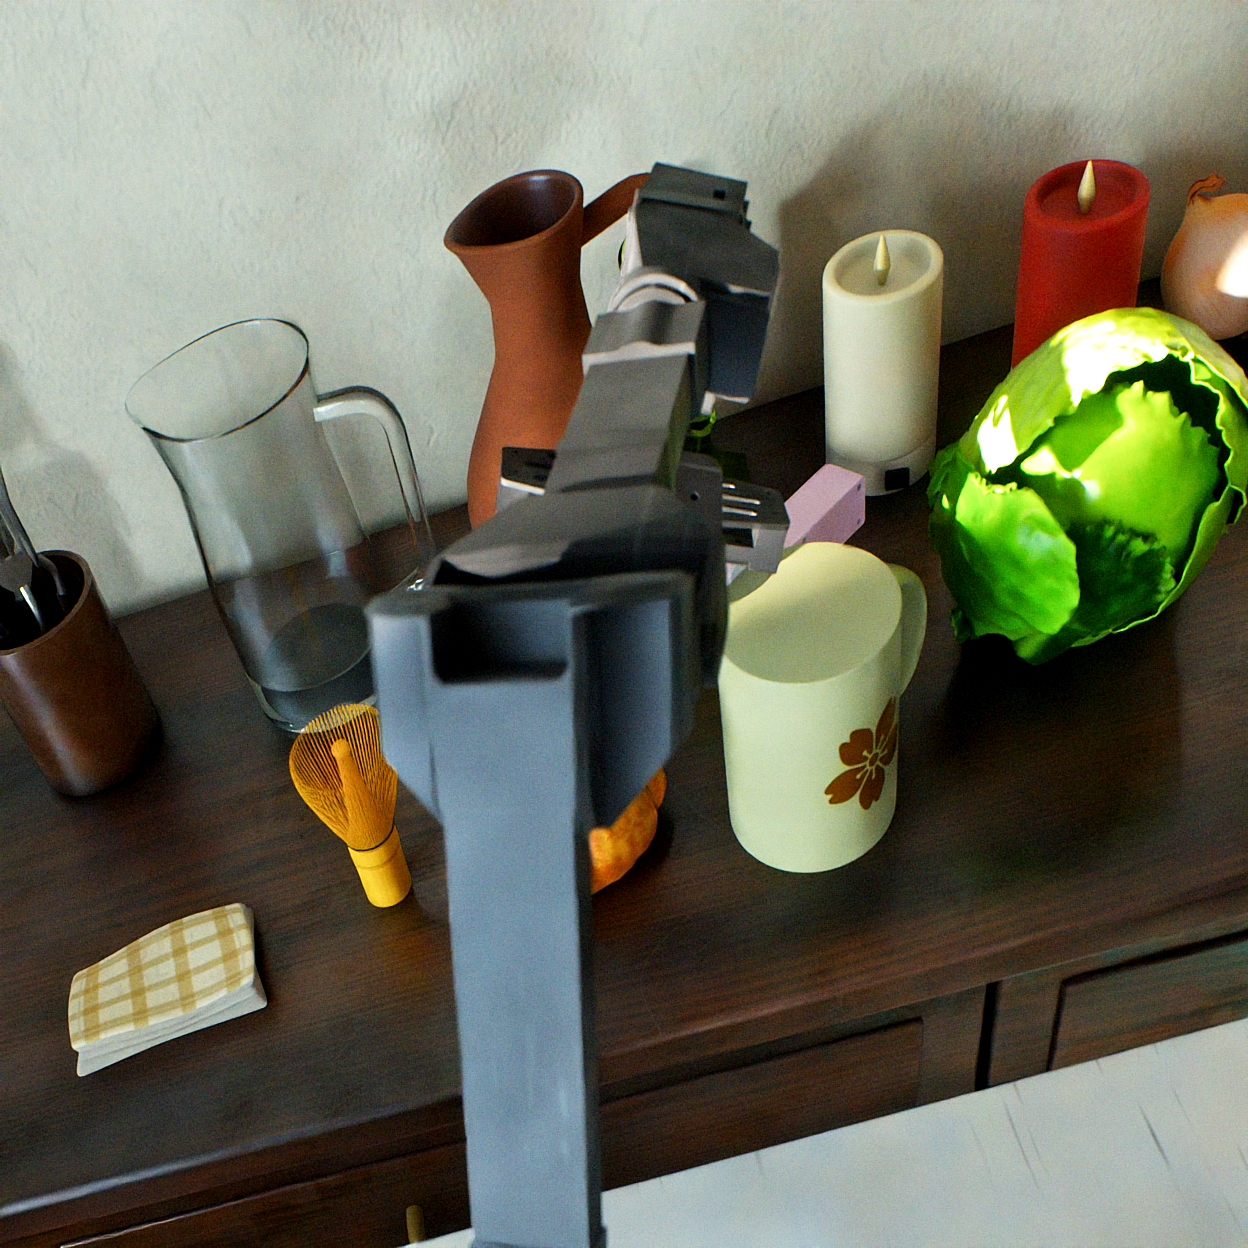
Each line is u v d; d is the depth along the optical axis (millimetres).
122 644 940
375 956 827
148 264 910
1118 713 772
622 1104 803
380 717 416
